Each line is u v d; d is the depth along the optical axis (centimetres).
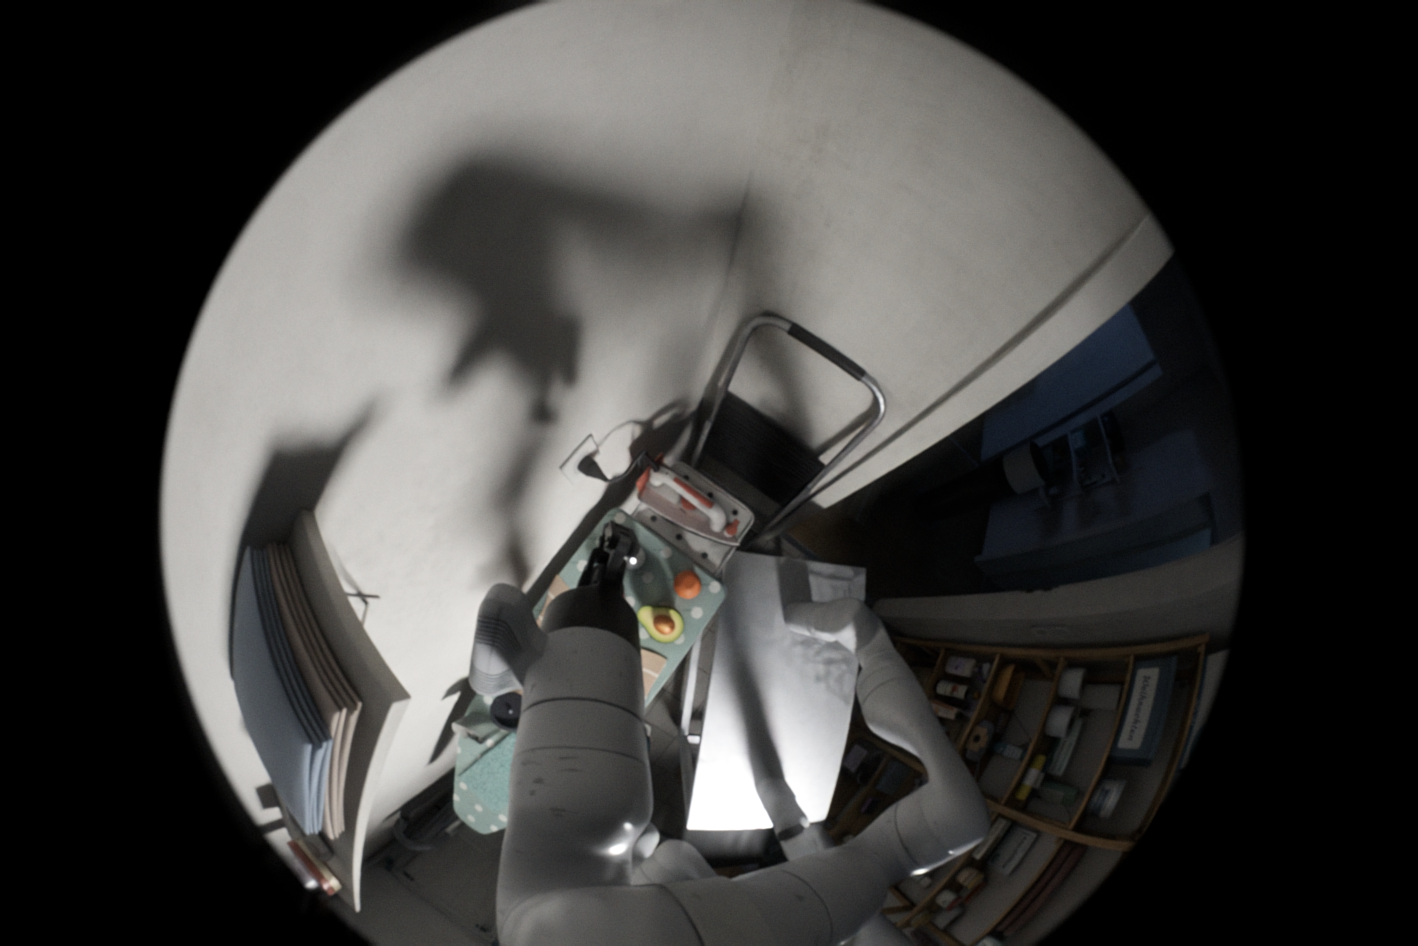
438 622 37.6
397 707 9.6
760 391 76.3
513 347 25.2
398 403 16.9
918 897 36.7
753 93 12.9
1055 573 119.8
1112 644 33.5
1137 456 51.5
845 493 87.0
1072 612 46.2
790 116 16.4
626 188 19.6
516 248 17.0
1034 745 42.6
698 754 70.7
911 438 55.1
